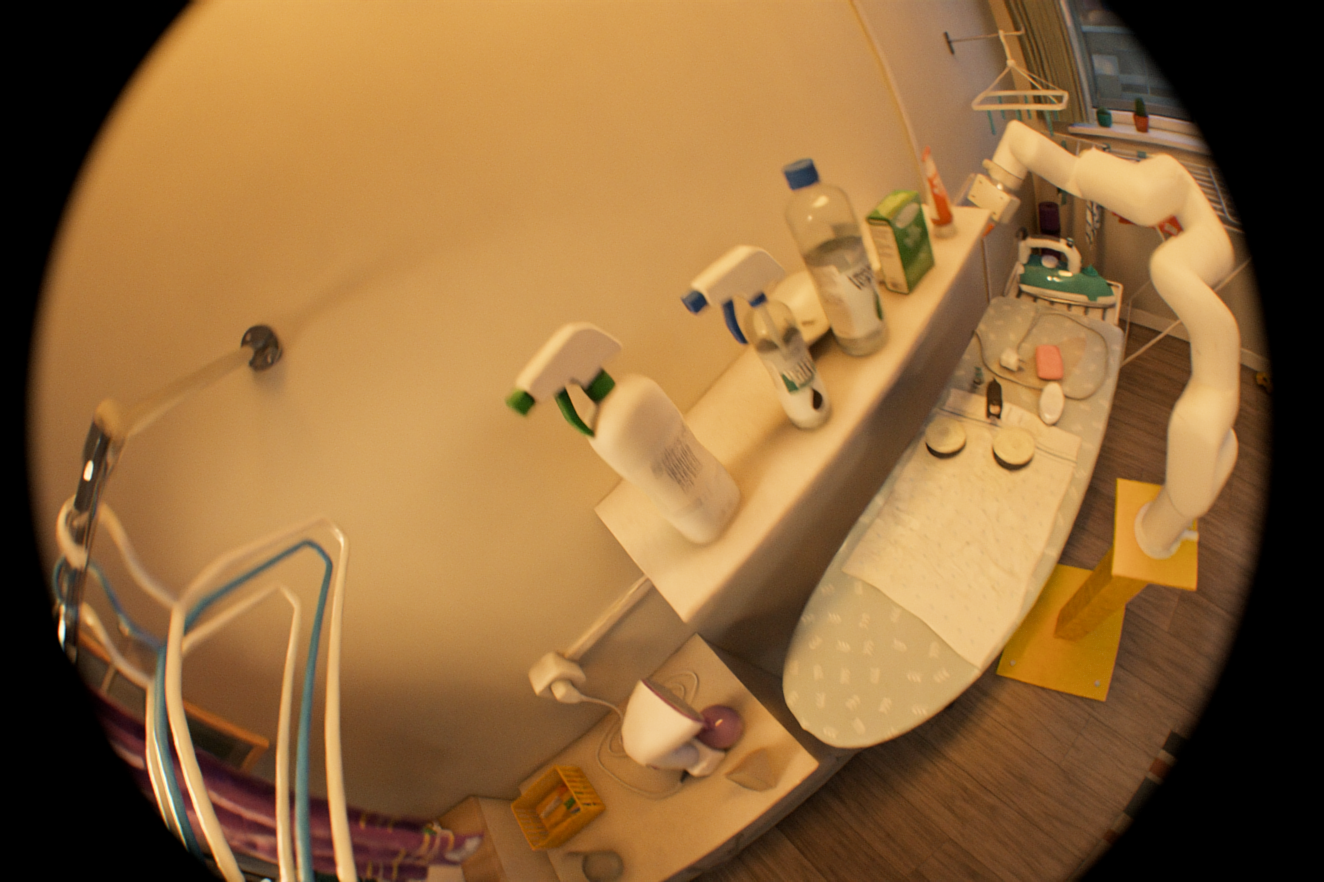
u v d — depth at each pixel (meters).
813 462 0.428
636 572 0.675
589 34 0.352
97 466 0.080
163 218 0.195
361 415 0.391
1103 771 0.451
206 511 0.308
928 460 0.721
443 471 0.461
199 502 0.301
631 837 0.559
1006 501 0.569
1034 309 0.733
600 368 0.322
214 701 0.338
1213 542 0.513
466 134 0.344
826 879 0.752
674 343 0.562
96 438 0.078
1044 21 0.571
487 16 0.292
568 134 0.395
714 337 0.591
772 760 0.561
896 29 0.555
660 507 0.398
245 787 0.174
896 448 1.025
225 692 0.349
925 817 0.746
